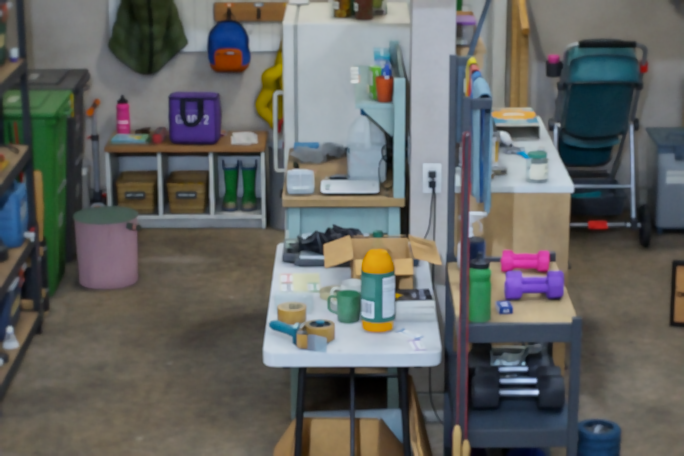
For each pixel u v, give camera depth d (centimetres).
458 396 525.1
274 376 707.5
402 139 629.6
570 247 883.4
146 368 716.4
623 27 926.2
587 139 903.7
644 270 845.7
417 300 551.3
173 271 844.8
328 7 741.6
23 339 721.4
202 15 921.1
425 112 626.1
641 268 848.8
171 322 772.1
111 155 913.2
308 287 584.6
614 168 927.7
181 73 931.5
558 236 659.2
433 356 524.7
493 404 545.1
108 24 923.5
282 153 902.8
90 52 927.8
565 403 555.3
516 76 907.1
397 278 569.3
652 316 779.4
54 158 787.5
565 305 542.1
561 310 537.4
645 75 933.8
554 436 532.0
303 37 704.1
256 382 701.0
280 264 610.4
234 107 937.1
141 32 910.0
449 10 615.5
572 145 893.4
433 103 625.2
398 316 551.8
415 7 615.0
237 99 935.9
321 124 714.7
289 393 689.4
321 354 523.9
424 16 616.0
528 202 655.2
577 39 927.9
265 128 940.6
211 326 766.9
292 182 648.0
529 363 567.0
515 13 917.5
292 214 639.1
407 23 702.9
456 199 654.6
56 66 929.8
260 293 811.7
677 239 897.1
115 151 901.4
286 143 716.9
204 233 908.5
